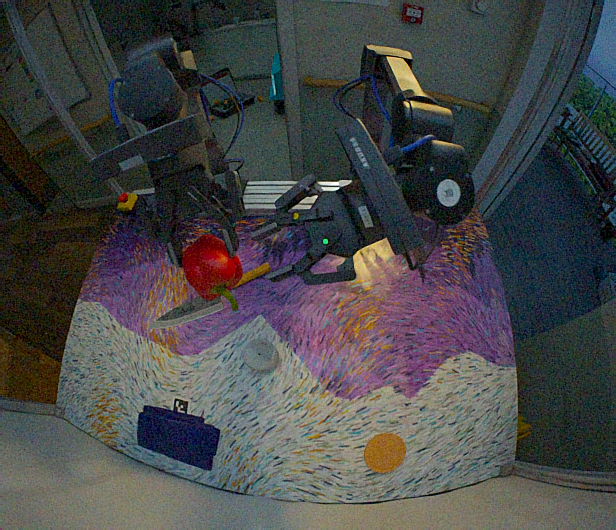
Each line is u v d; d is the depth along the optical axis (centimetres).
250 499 38.4
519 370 81.0
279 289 64.2
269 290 64.2
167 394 52.1
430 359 53.3
